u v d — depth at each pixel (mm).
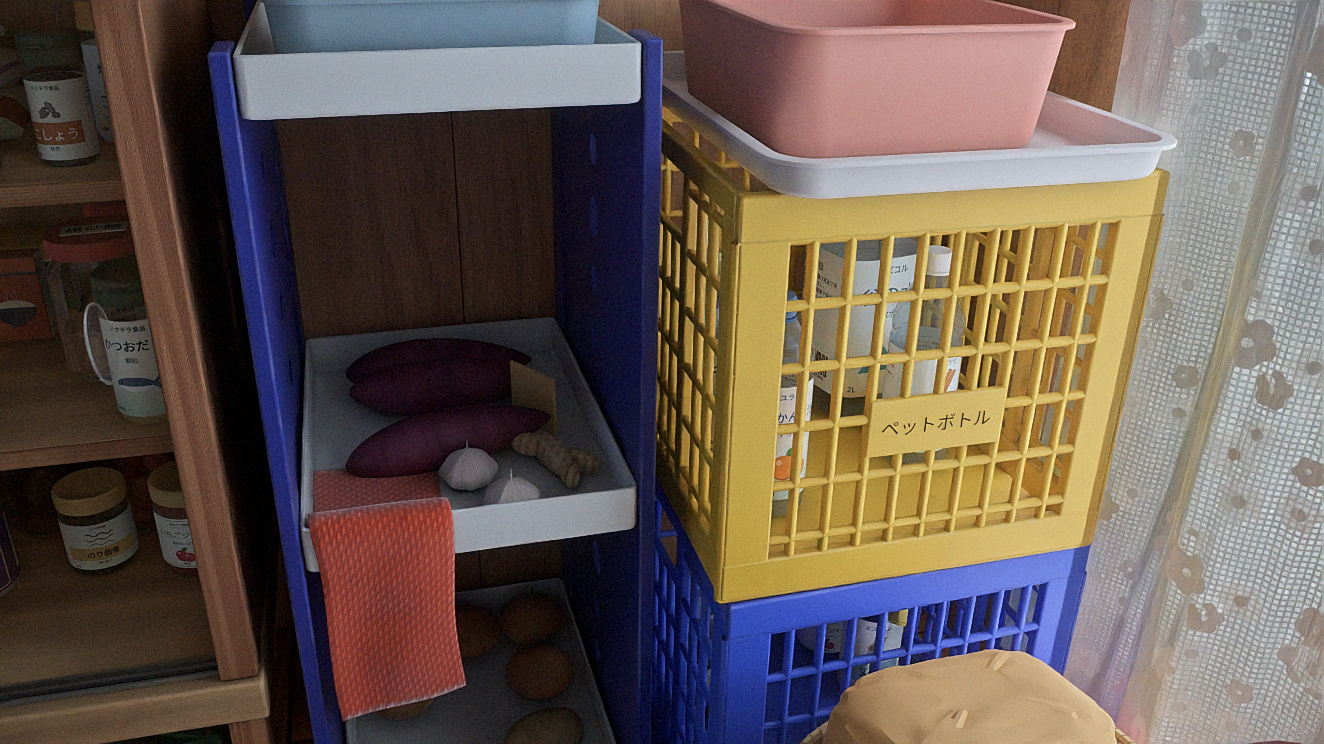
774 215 761
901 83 800
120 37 673
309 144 1100
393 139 1120
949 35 791
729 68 892
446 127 1130
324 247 1147
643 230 817
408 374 1068
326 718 924
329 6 712
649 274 832
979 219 806
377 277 1176
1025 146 884
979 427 888
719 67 916
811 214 768
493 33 749
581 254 1076
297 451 968
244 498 929
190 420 788
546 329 1240
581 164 1032
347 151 1113
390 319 1200
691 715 1054
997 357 1087
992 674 869
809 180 732
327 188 1123
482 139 1145
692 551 984
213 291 870
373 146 1118
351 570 868
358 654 905
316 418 1089
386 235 1160
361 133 1109
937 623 978
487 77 738
